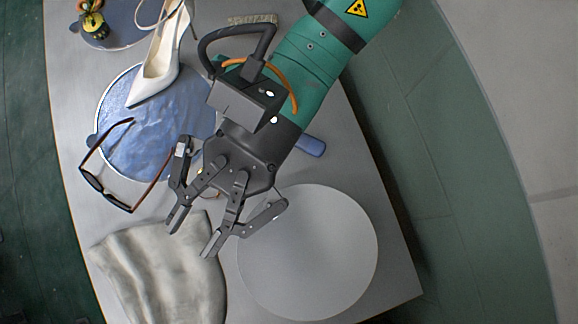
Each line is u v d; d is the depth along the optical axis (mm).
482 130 407
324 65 361
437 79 467
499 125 371
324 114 734
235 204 381
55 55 740
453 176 515
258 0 778
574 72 237
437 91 479
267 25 235
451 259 605
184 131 715
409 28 484
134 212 685
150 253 653
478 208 471
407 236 798
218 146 387
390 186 804
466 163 468
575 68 234
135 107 721
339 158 719
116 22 757
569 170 279
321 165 715
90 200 684
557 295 330
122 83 730
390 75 606
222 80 246
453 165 505
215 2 774
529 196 352
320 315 619
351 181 712
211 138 388
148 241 655
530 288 384
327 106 737
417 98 544
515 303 426
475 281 534
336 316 663
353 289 630
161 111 721
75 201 682
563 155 282
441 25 407
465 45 378
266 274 630
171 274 640
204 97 729
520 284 406
